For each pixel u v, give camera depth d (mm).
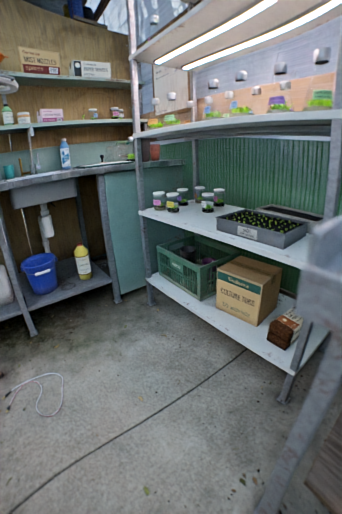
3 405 868
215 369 1094
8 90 933
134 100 1146
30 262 1445
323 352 1112
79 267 1533
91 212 2018
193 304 1259
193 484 628
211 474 653
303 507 565
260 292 994
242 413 862
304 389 925
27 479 640
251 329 1052
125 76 1816
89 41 1548
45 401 906
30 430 779
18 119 1339
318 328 1008
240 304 1093
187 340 1293
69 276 1622
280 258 750
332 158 539
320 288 235
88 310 1567
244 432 783
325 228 241
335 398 859
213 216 1204
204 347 1237
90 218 2028
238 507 571
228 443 749
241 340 995
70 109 1645
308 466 647
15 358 1129
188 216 1220
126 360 1164
